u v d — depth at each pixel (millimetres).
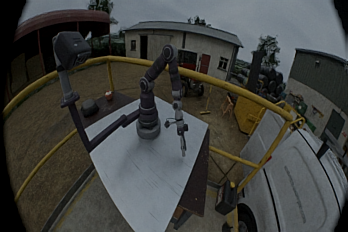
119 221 679
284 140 764
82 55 141
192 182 400
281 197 531
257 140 1308
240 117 3511
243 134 3265
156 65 378
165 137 562
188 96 5044
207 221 830
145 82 418
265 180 820
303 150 464
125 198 286
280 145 771
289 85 4154
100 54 13676
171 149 504
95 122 546
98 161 353
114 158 391
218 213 895
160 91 4924
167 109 808
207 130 708
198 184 396
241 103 3638
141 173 375
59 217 365
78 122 202
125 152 431
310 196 246
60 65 118
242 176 1938
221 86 604
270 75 7715
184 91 4772
